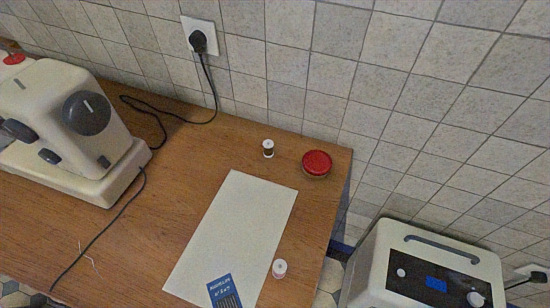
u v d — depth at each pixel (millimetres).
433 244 759
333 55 560
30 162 621
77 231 603
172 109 833
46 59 496
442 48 477
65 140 484
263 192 663
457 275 743
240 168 707
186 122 801
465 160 642
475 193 712
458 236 882
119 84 901
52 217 622
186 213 631
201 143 755
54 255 572
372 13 475
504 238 808
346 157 731
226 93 761
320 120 712
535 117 512
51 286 533
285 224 616
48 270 555
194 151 738
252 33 589
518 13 407
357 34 511
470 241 880
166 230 606
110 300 523
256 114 783
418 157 687
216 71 711
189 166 709
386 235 809
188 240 593
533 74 460
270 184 677
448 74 507
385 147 702
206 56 684
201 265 560
